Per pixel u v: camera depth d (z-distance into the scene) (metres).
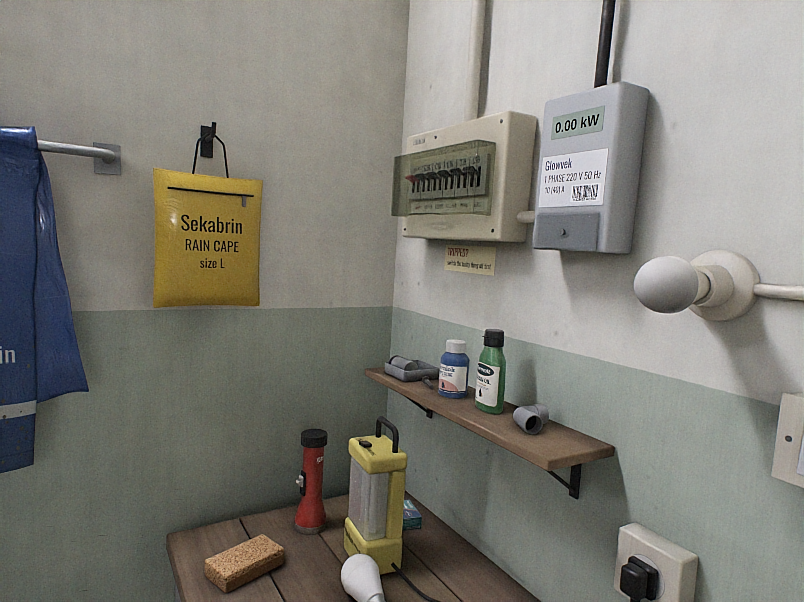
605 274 0.748
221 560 0.863
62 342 0.862
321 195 1.127
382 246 1.216
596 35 0.760
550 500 0.840
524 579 0.891
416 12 1.153
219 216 0.968
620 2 0.727
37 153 0.809
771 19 0.574
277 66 1.048
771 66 0.573
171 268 0.939
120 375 0.975
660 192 0.678
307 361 1.158
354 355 1.215
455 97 1.038
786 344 0.562
